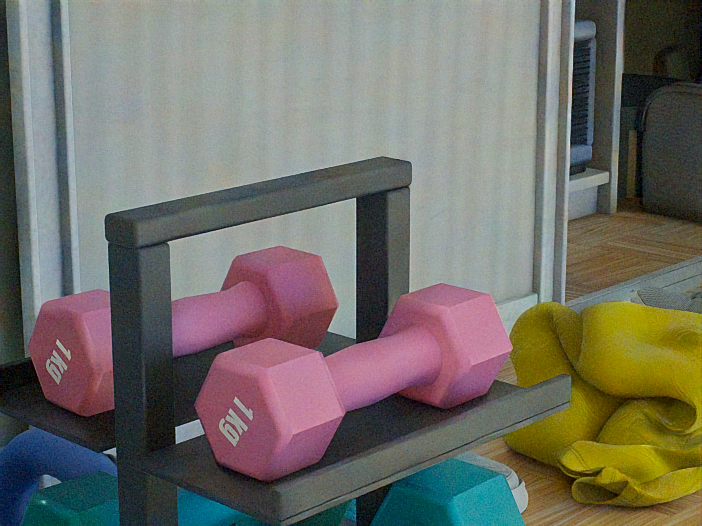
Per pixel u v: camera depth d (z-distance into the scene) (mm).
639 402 1501
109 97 1416
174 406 780
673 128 2484
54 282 1409
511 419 807
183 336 858
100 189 1427
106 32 1400
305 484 703
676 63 3164
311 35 1583
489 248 1852
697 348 1497
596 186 2550
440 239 1784
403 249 883
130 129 1439
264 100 1552
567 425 1514
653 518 1427
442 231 1784
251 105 1541
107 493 846
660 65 3190
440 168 1763
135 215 752
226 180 1535
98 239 1435
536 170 1889
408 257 887
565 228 1932
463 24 1748
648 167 2526
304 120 1597
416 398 837
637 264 2261
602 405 1532
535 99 1865
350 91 1637
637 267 2245
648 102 2504
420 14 1694
